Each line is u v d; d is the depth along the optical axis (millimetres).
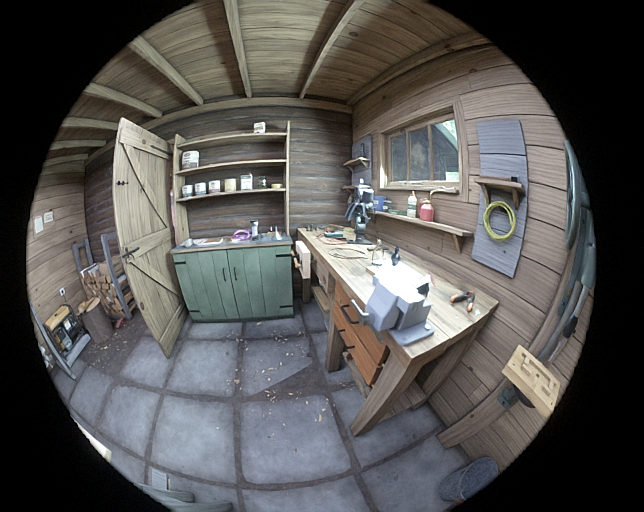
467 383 513
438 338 341
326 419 772
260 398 900
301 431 690
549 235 183
